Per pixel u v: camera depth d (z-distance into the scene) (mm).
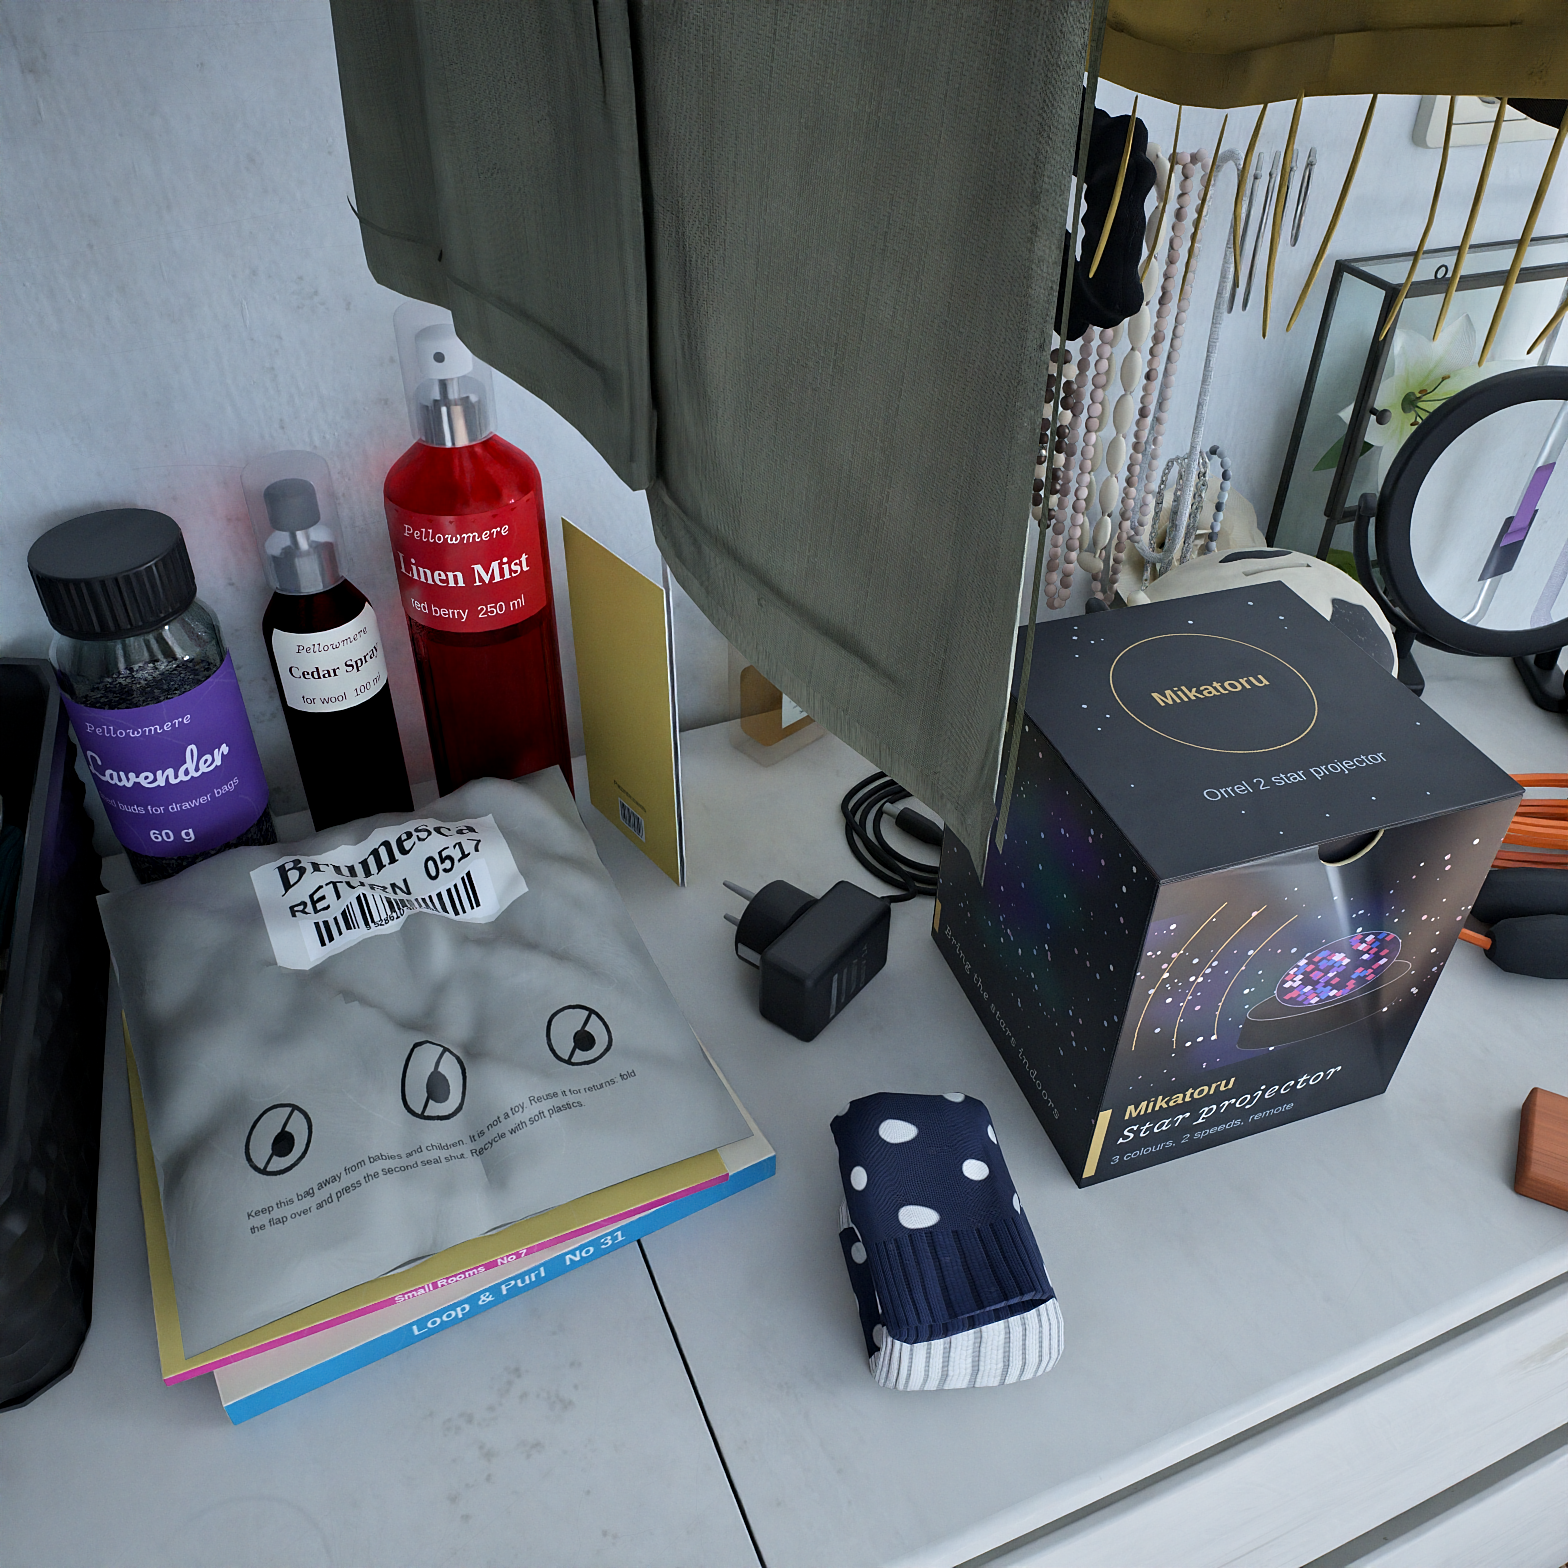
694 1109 453
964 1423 408
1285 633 480
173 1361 400
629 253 191
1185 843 391
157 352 499
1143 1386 417
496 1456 398
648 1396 413
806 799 638
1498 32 246
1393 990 461
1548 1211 467
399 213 318
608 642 551
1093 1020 437
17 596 531
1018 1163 482
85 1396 408
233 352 510
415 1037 445
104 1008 516
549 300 248
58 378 490
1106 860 408
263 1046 444
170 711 492
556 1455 398
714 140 160
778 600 182
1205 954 409
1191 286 606
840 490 164
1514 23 244
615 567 519
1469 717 698
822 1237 458
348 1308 415
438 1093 441
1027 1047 493
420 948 470
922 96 130
